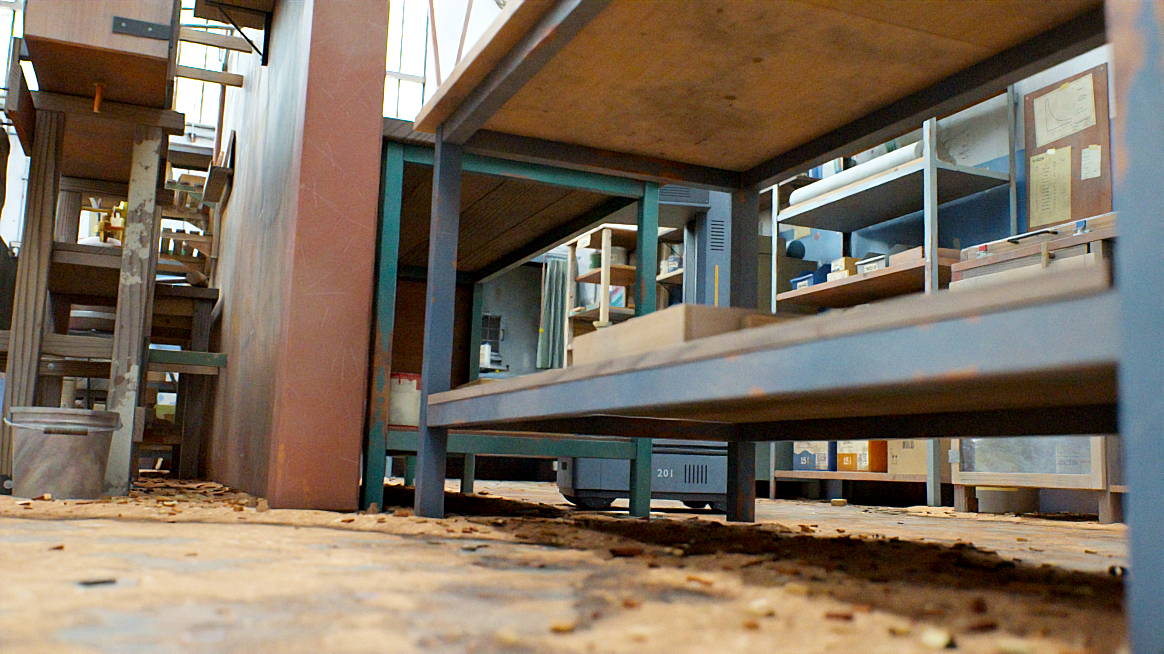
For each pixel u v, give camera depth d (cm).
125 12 218.7
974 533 240.6
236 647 63.7
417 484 198.5
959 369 69.3
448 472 892.7
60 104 243.8
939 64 168.7
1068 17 150.2
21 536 140.0
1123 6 59.5
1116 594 95.6
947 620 82.3
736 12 152.3
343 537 158.7
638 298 255.3
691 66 173.1
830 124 199.2
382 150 239.8
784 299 518.9
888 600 91.1
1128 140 58.4
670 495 298.1
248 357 318.6
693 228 329.1
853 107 189.6
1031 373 66.3
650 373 111.6
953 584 101.0
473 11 950.8
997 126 461.4
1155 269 56.1
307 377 207.6
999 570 129.9
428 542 151.1
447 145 205.5
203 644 64.3
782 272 555.1
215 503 217.2
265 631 70.0
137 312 245.4
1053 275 62.6
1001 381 113.9
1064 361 61.4
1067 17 150.2
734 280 231.2
